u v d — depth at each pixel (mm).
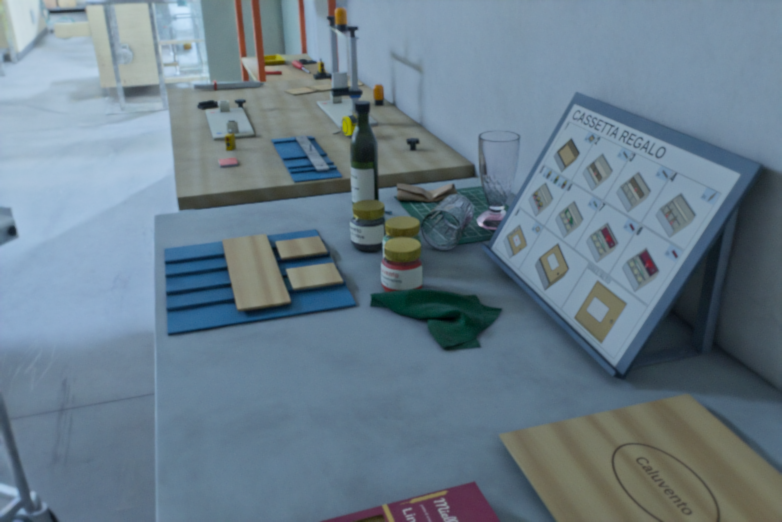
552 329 1126
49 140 5384
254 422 928
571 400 960
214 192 1728
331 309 1193
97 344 2744
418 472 839
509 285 1264
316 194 1800
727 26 975
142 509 1965
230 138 2026
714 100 1017
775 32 899
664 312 962
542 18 1450
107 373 2565
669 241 996
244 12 4588
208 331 1138
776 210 937
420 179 1866
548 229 1237
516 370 1026
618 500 770
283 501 801
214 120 2322
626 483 793
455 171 1886
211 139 2154
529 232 1281
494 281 1279
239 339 1114
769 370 987
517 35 1564
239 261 1331
